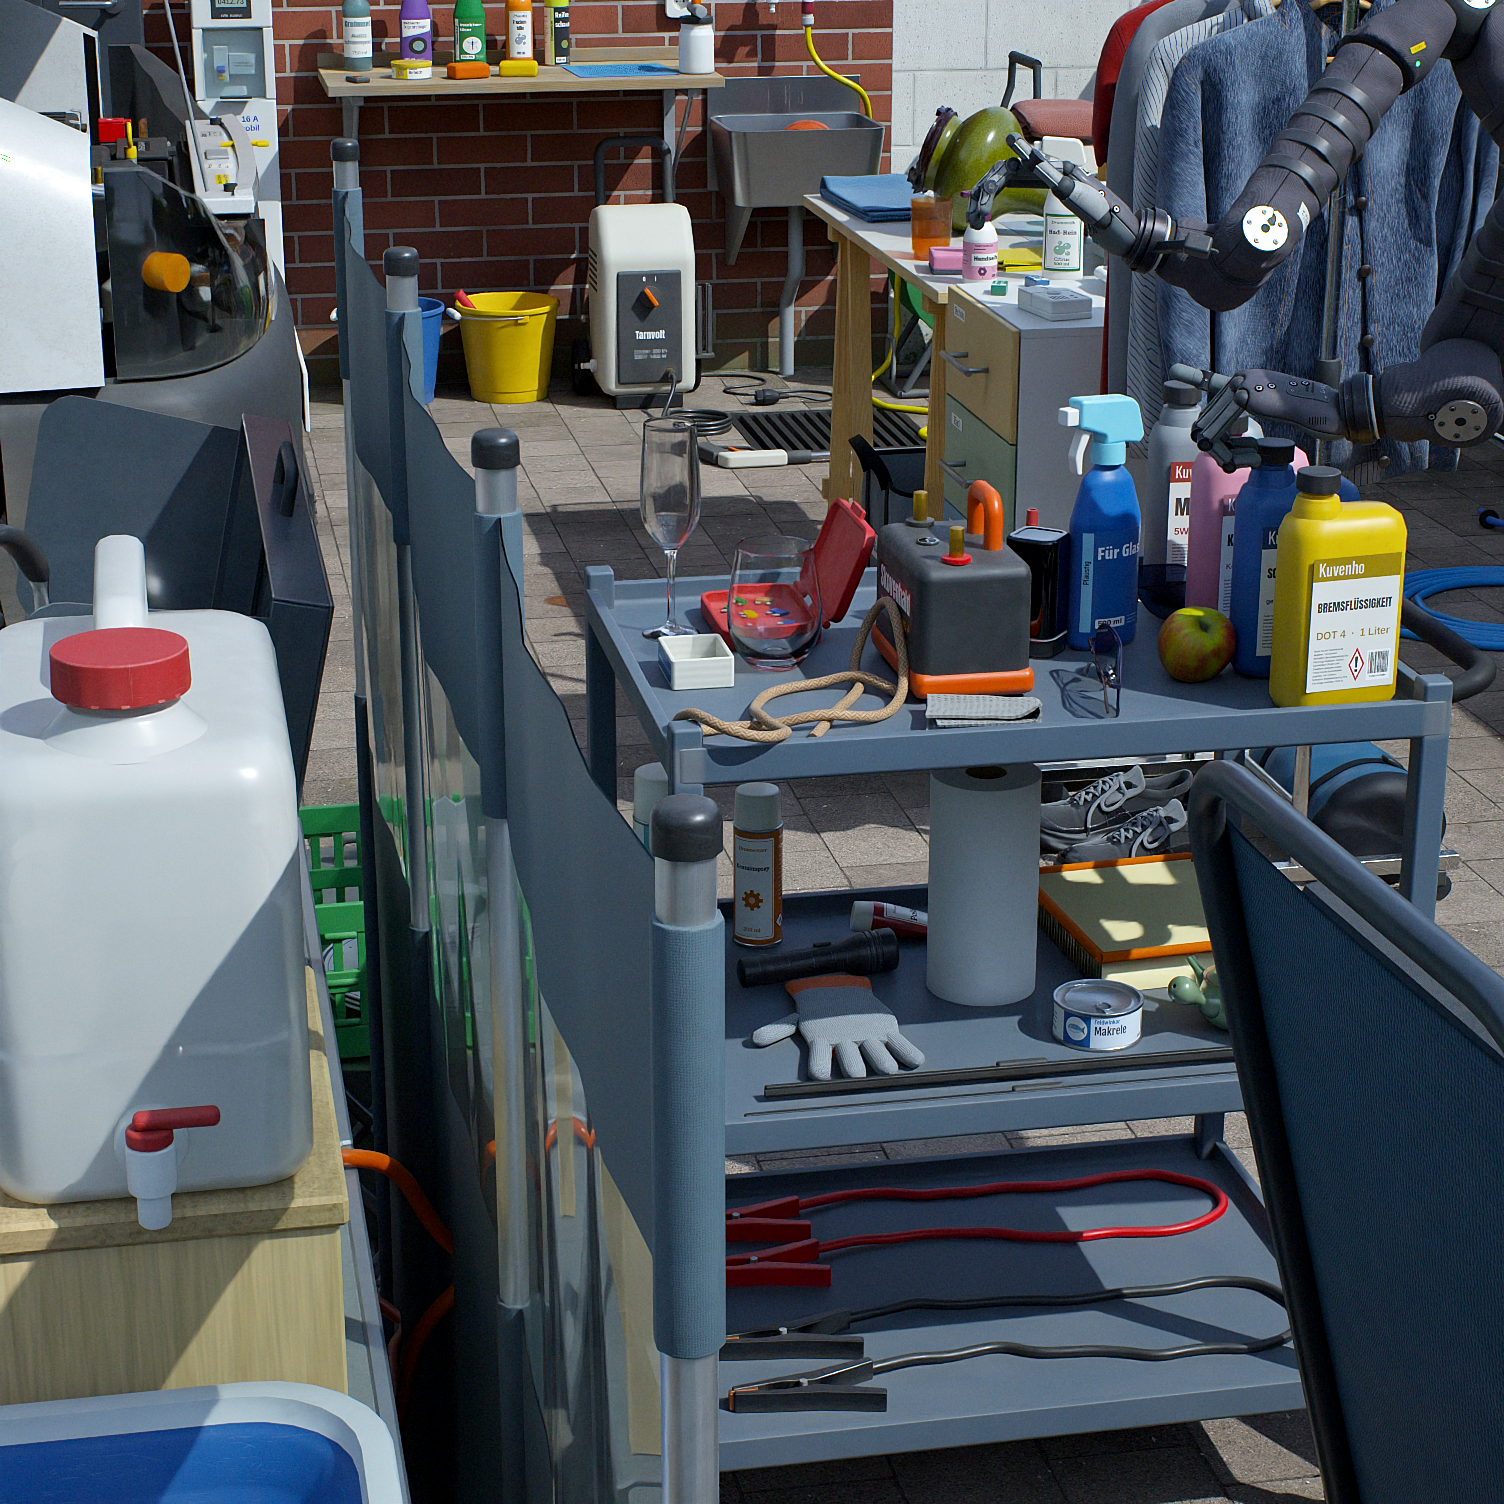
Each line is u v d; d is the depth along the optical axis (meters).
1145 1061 2.886
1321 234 4.295
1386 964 1.602
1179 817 4.704
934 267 5.362
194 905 1.539
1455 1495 1.674
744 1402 2.924
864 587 3.156
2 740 1.545
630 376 7.846
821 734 2.699
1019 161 2.951
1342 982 1.618
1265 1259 3.219
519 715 1.492
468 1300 2.031
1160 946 3.053
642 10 7.990
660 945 1.057
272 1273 1.610
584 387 8.014
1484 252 2.650
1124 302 4.515
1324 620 2.726
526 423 7.748
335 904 3.048
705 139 8.132
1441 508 6.924
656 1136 1.083
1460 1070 1.487
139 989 1.548
